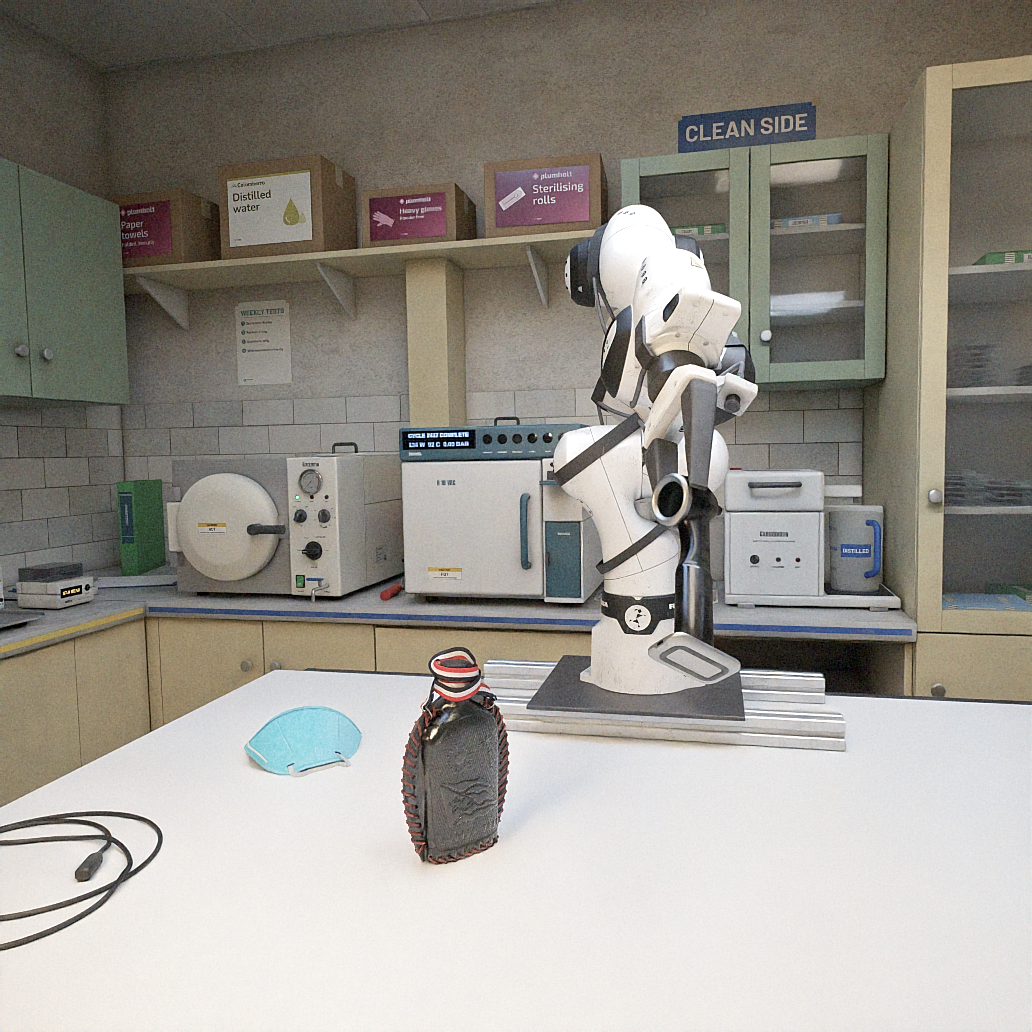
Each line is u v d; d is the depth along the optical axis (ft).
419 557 6.987
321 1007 1.975
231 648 7.379
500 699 3.989
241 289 9.679
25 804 3.176
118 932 2.304
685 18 8.309
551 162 7.835
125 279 9.171
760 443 8.419
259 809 3.092
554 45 8.630
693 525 2.424
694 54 8.315
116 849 2.795
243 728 4.020
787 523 6.578
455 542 6.902
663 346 2.821
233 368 9.781
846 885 2.480
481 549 6.854
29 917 2.388
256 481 7.431
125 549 9.159
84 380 8.047
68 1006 1.996
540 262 8.459
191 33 9.057
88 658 6.891
